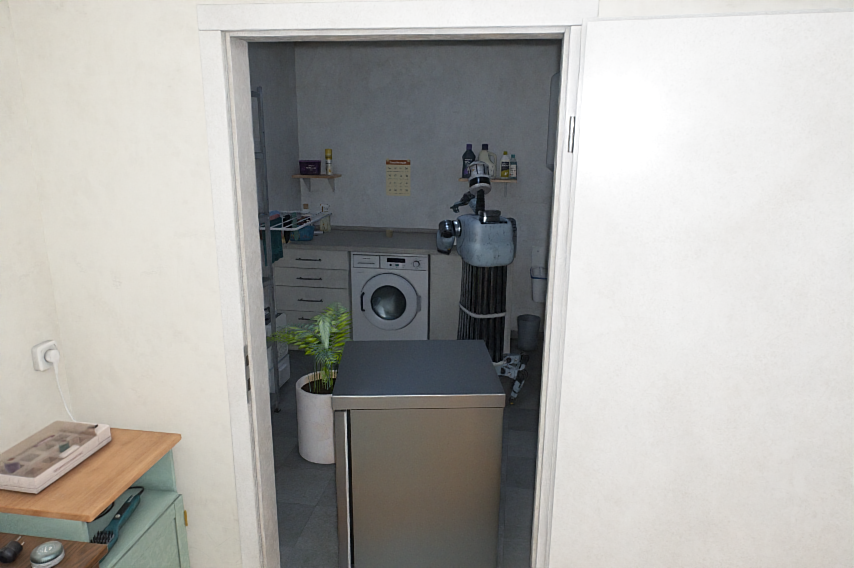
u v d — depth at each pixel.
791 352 1.446
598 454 1.649
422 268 4.460
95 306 1.880
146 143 1.721
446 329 4.536
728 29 1.324
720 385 1.512
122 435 1.896
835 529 1.517
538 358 4.721
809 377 1.448
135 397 1.943
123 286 1.848
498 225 3.615
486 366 2.486
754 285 1.434
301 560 2.488
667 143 1.413
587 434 1.644
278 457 3.264
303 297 4.641
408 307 4.509
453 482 2.312
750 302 1.445
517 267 5.023
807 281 1.399
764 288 1.429
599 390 1.605
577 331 1.583
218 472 1.969
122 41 1.658
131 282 1.840
